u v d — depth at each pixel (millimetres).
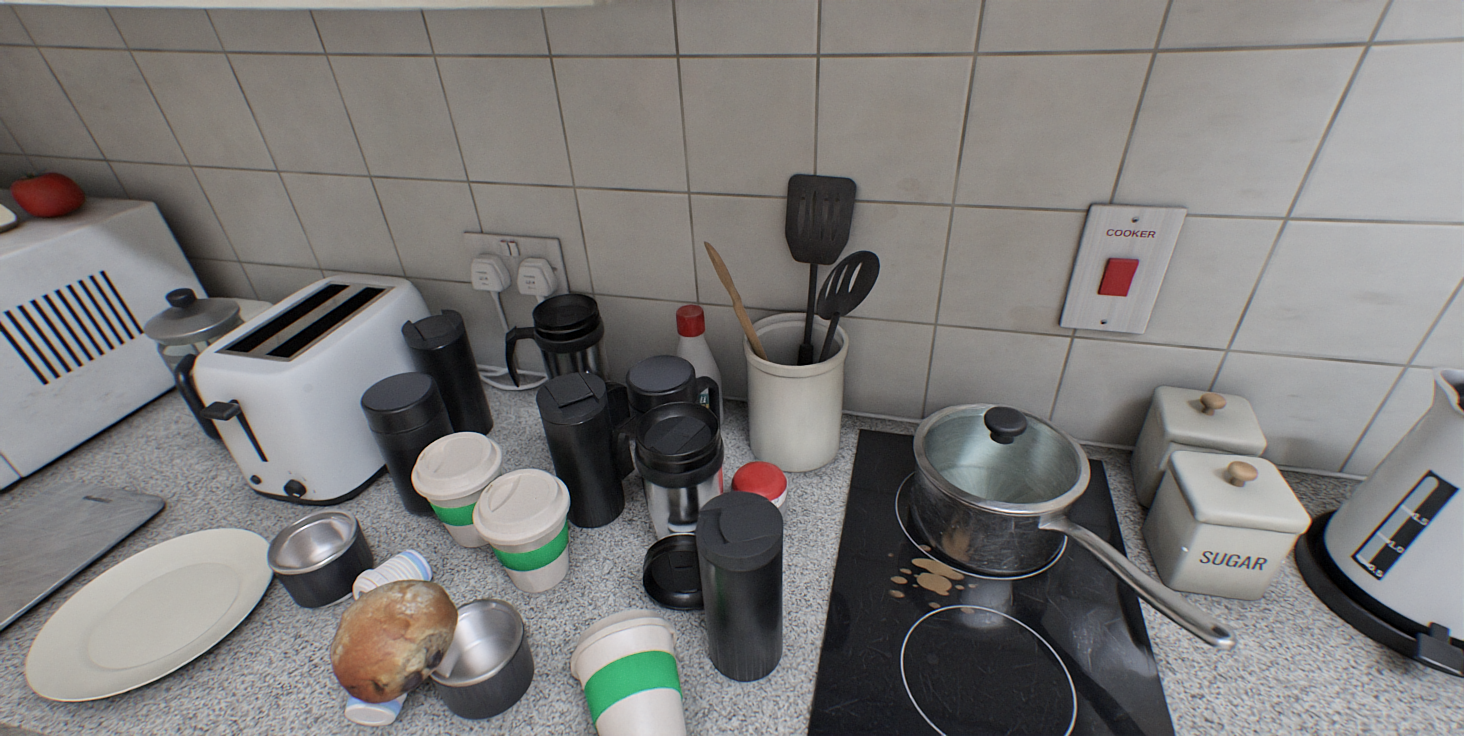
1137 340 788
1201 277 733
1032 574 711
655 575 693
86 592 747
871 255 658
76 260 936
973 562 710
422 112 868
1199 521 642
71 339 940
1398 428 769
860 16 679
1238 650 643
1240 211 689
